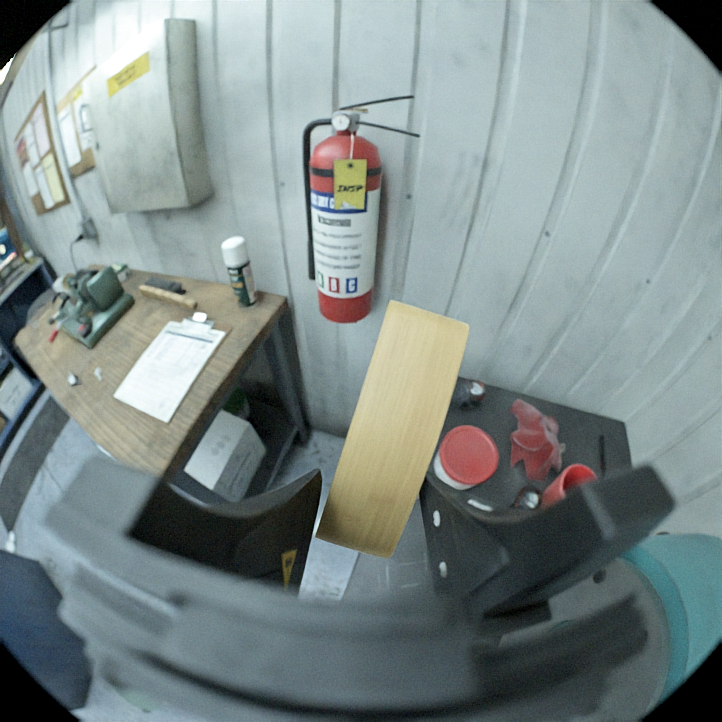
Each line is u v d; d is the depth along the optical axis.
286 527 0.081
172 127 0.404
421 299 0.702
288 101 0.417
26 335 0.673
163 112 0.373
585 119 0.274
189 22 0.236
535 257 0.522
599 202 0.369
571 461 0.518
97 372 0.581
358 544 0.113
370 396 0.118
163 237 0.804
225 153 0.540
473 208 0.494
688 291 0.366
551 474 0.502
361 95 0.384
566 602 0.157
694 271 0.323
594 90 0.221
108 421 0.493
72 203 0.791
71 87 0.312
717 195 0.181
